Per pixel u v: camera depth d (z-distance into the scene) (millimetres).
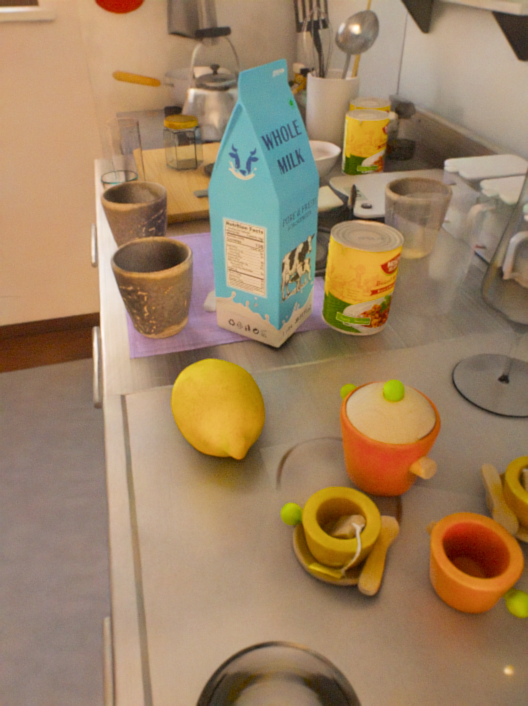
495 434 495
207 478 459
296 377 562
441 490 446
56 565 1337
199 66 1730
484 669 338
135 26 1628
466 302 672
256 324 597
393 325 634
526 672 336
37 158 1771
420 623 360
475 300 675
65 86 1675
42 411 1772
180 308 592
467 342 606
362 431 402
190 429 444
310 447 485
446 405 526
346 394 452
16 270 1964
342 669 339
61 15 1572
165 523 424
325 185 990
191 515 430
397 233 598
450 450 480
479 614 365
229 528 420
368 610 368
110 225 723
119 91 1716
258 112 485
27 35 1579
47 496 1502
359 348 600
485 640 351
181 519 427
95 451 1630
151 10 1615
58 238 1935
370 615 365
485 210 709
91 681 1127
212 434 437
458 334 619
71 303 2088
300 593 378
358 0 1308
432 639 352
